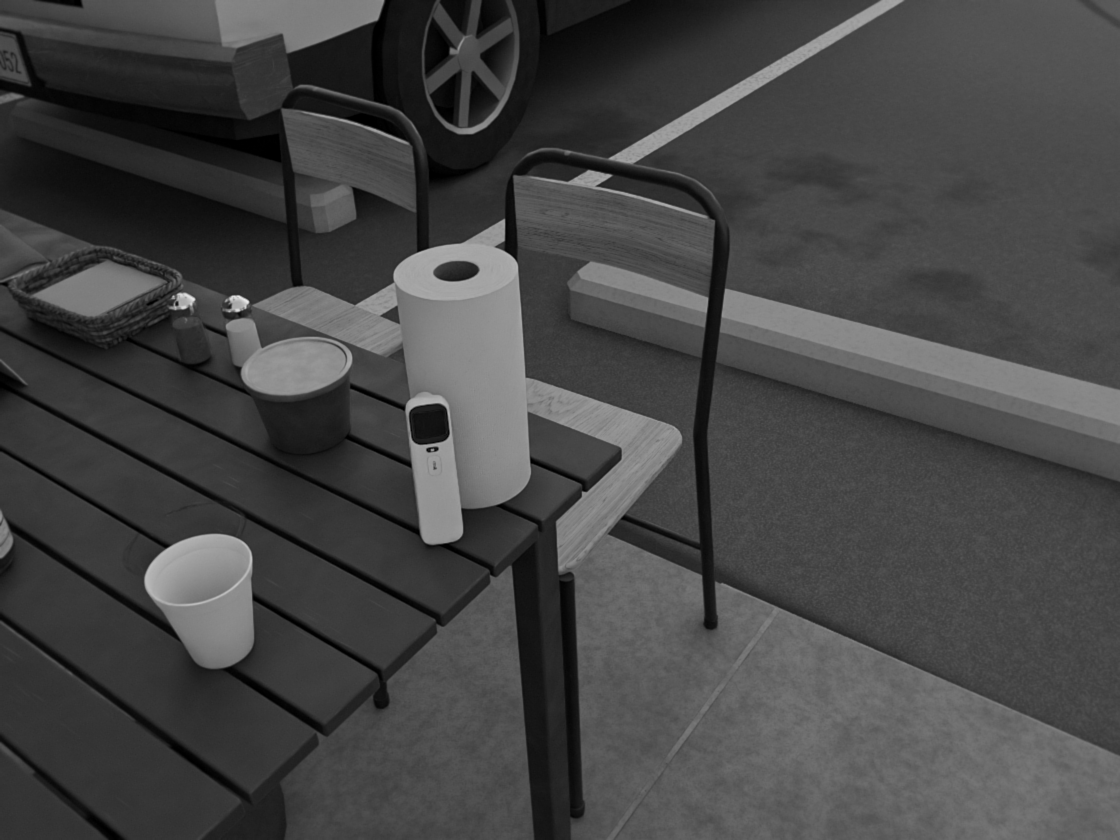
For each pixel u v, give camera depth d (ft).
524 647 4.065
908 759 5.340
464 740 5.524
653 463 5.011
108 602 3.019
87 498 3.434
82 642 2.892
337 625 2.915
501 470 3.266
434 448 3.009
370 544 3.191
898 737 5.453
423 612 2.991
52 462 3.592
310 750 2.622
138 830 2.401
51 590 3.068
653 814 5.125
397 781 5.328
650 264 5.036
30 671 2.810
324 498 3.382
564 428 3.663
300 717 2.699
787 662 5.896
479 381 3.052
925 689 5.707
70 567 3.198
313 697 2.706
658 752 5.423
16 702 2.724
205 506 3.368
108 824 2.420
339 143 6.036
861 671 5.825
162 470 3.566
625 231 5.035
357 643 2.857
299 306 6.430
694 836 5.020
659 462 5.016
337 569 3.103
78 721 2.666
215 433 3.733
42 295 4.376
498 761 5.409
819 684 5.759
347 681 2.747
